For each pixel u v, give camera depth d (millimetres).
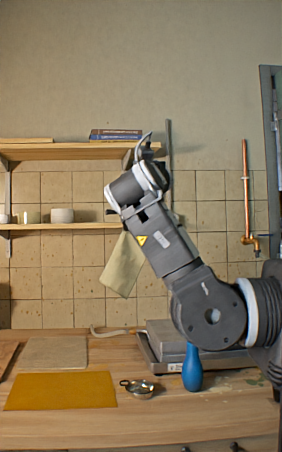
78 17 1506
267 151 1496
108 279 819
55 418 720
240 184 1496
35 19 1498
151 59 1509
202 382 818
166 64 1511
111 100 1493
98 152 1303
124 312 1451
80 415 732
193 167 1493
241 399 771
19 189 1458
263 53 1532
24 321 1434
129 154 1276
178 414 724
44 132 1476
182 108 1504
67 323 1440
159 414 728
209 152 1499
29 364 1005
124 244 840
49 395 821
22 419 715
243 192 1495
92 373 946
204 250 1476
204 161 1496
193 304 408
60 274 1448
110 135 1258
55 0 1506
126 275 830
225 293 403
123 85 1499
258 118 1516
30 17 1498
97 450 701
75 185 1468
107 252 1460
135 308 1454
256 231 1489
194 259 447
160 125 1496
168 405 764
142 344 1053
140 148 724
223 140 1504
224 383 858
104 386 867
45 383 886
